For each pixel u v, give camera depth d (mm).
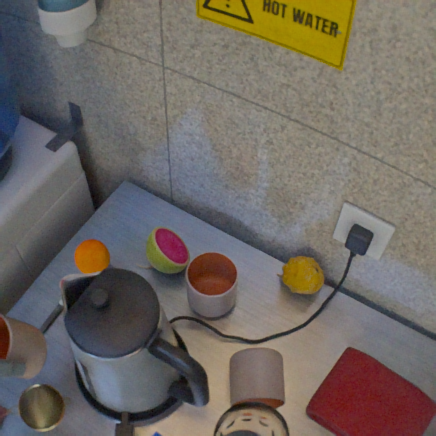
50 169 905
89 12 636
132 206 950
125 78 793
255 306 833
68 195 988
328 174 697
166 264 819
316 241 819
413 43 481
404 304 801
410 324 830
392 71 522
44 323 796
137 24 689
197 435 702
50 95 957
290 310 830
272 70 621
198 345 791
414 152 583
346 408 704
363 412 701
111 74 805
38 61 895
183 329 807
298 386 750
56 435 689
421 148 572
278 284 859
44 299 829
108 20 714
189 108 762
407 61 501
